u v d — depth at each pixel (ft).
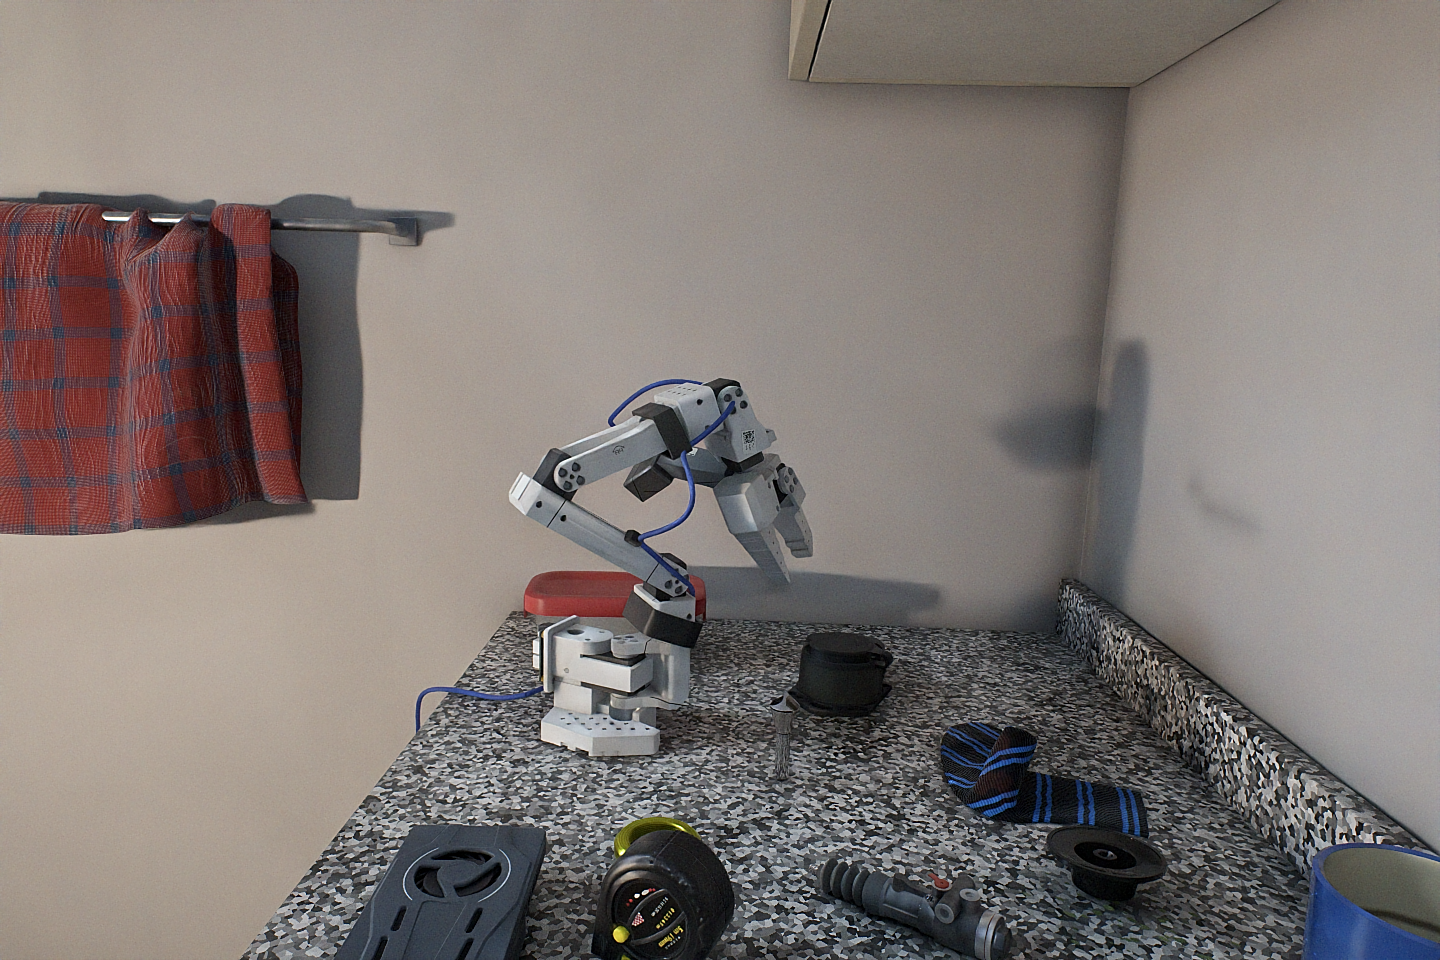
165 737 3.534
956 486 3.274
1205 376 2.477
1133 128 2.998
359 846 1.884
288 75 3.130
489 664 2.868
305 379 3.294
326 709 3.493
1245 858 1.944
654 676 2.435
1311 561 2.003
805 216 3.143
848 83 3.071
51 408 3.104
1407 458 1.734
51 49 3.144
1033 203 3.111
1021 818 2.043
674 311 3.210
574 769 2.223
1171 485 2.644
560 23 3.072
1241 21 2.334
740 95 3.088
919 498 3.285
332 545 3.389
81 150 3.194
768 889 1.780
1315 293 2.024
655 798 2.100
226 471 3.143
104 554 3.425
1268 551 2.161
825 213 3.140
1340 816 1.776
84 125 3.180
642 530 3.340
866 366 3.217
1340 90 1.972
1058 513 3.277
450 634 3.429
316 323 3.260
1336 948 1.285
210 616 3.449
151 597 3.445
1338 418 1.932
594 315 3.222
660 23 3.061
